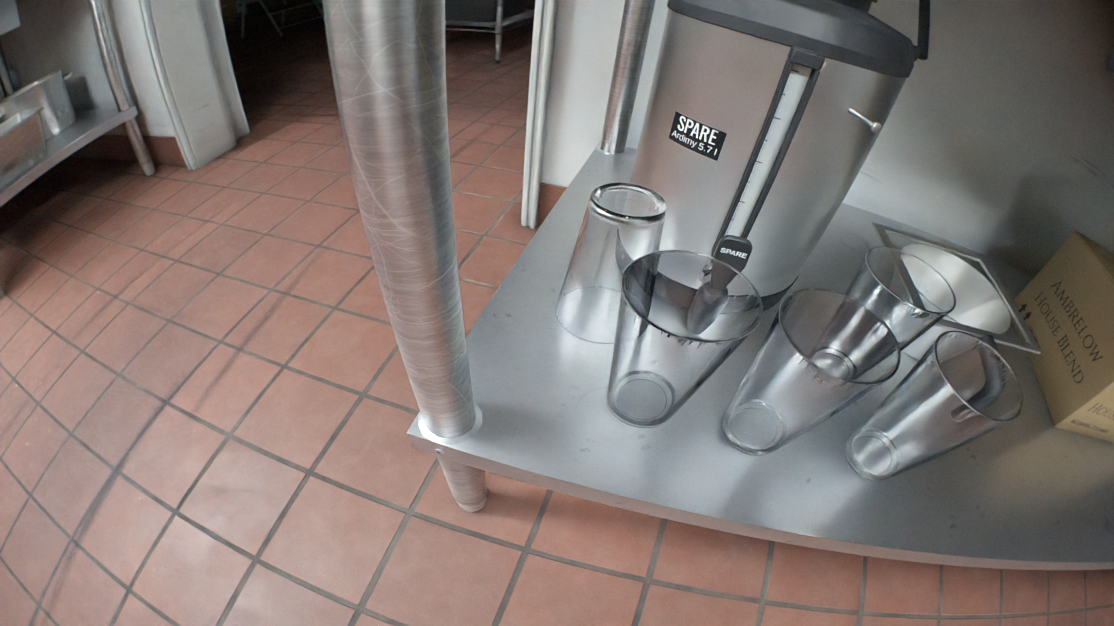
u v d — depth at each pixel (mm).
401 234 191
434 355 266
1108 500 320
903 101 564
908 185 670
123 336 685
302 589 460
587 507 579
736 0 253
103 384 608
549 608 482
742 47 272
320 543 505
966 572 503
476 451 355
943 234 710
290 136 1272
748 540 555
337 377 683
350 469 582
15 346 620
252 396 641
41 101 722
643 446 370
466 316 794
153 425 577
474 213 1010
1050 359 441
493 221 994
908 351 462
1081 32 314
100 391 598
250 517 512
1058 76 397
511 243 944
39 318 682
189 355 677
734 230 388
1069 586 445
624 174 681
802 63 251
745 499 341
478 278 863
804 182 339
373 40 122
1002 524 317
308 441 603
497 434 367
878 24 242
